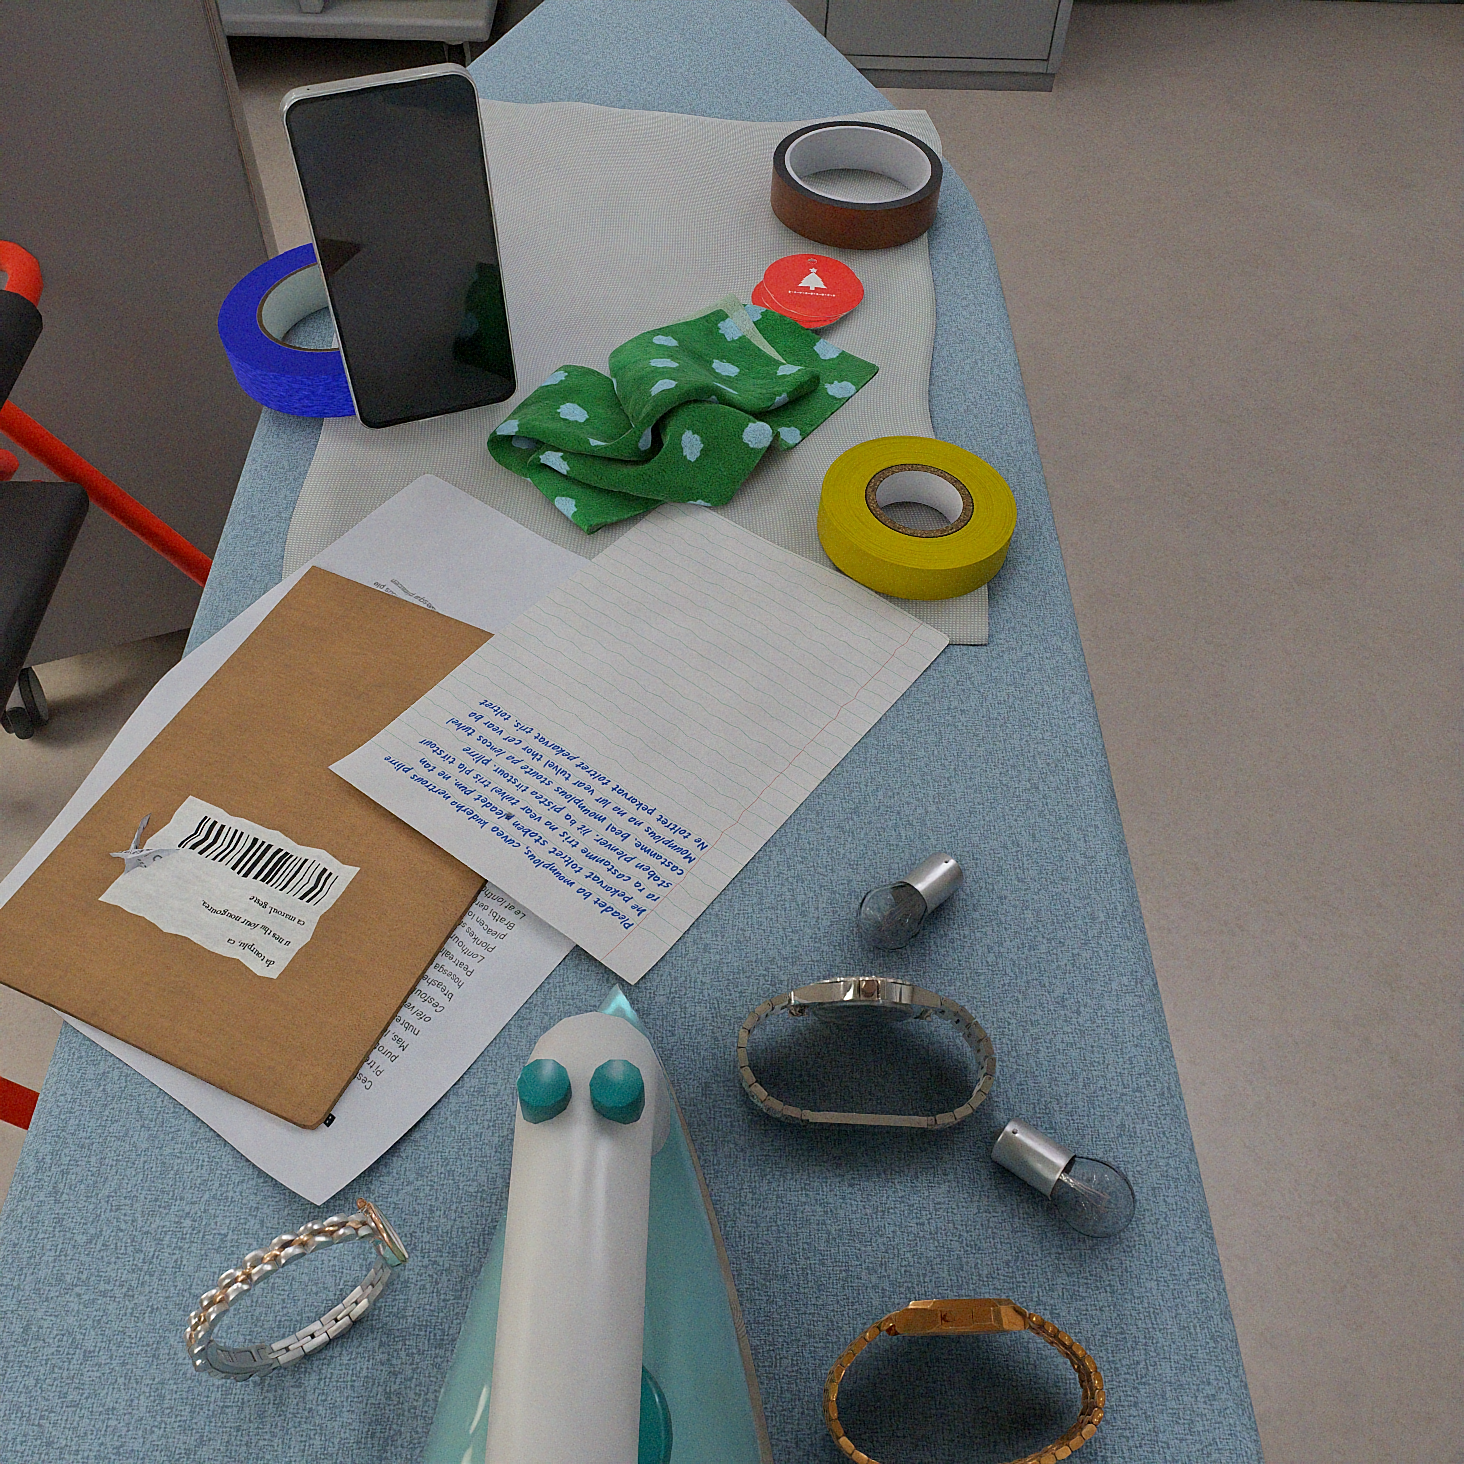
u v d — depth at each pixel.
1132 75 2.799
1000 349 0.731
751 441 0.641
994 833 0.535
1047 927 0.509
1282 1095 1.420
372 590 0.600
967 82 2.730
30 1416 0.398
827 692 0.576
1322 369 2.197
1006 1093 0.468
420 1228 0.434
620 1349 0.282
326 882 0.508
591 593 0.606
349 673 0.572
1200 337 2.242
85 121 1.217
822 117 0.880
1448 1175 1.371
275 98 2.649
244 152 1.281
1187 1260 0.434
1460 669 1.799
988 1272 0.430
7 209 1.246
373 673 0.572
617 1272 0.291
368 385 0.653
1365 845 1.619
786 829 0.533
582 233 0.788
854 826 0.535
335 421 0.677
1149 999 0.493
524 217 0.797
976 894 0.517
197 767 0.540
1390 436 2.096
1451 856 1.613
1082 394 2.140
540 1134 0.310
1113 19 2.955
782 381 0.688
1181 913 1.554
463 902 0.505
